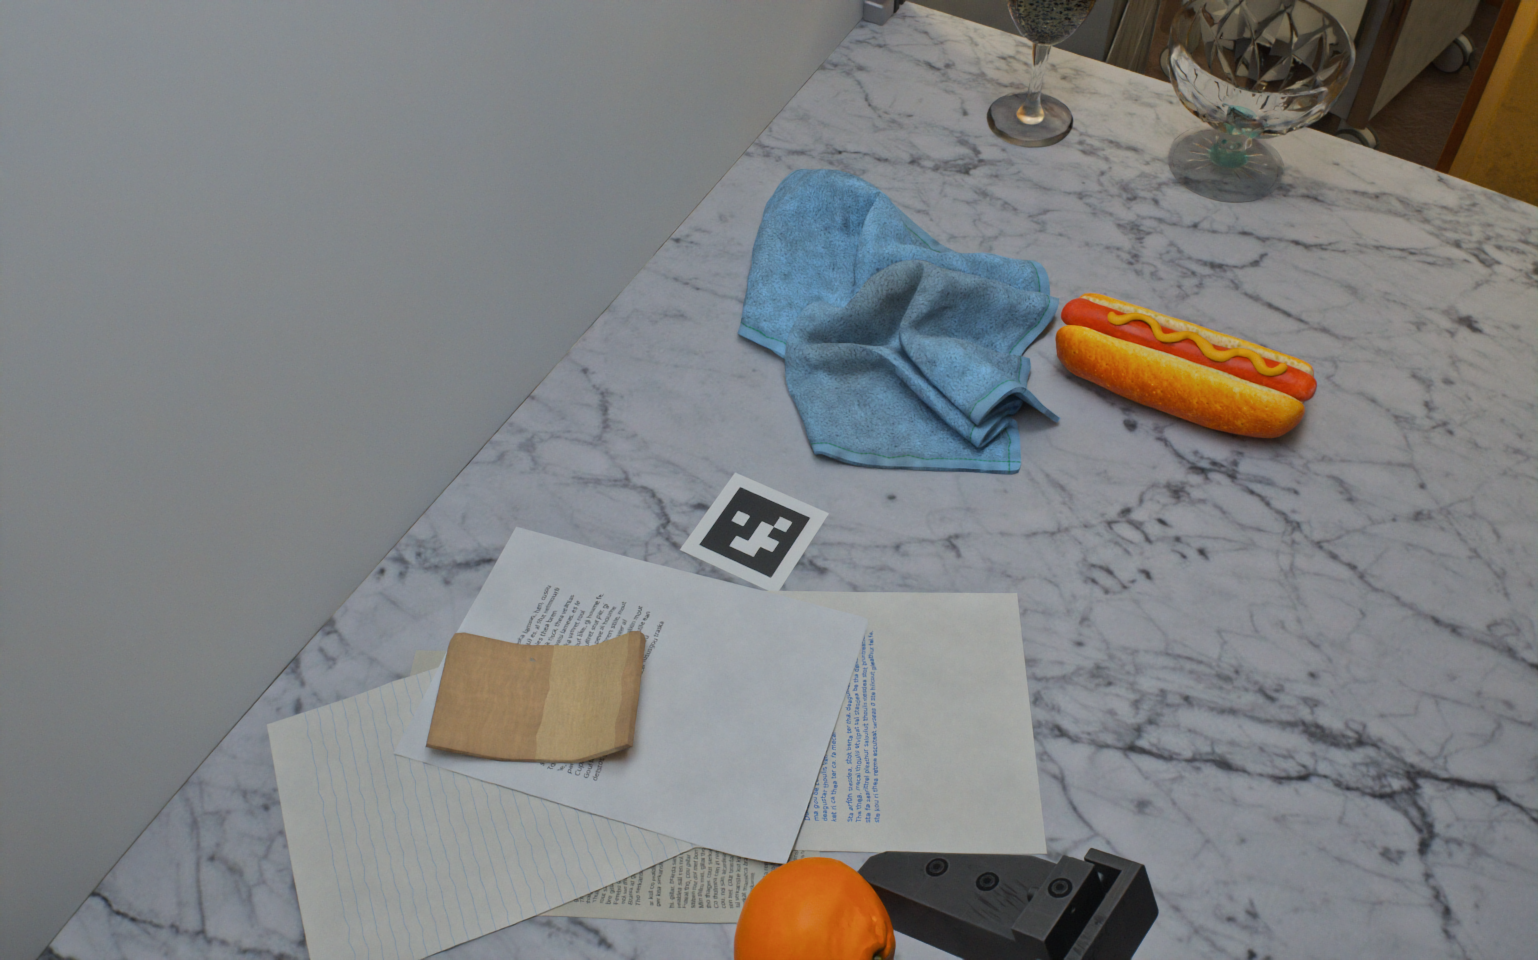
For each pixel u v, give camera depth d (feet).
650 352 2.828
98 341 1.730
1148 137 3.228
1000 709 2.318
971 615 2.431
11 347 1.609
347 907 2.122
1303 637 2.400
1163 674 2.358
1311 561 2.497
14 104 1.479
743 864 2.158
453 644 2.342
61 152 1.565
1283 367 2.554
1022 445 2.668
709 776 2.242
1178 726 2.298
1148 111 3.287
